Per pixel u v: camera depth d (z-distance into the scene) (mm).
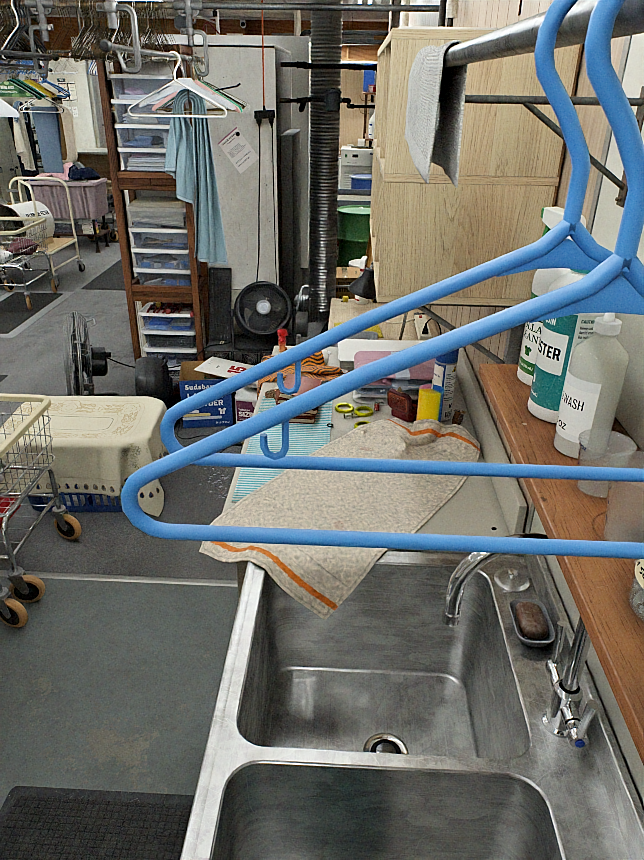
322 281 4607
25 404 3086
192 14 2889
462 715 1378
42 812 1777
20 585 2434
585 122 1145
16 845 1700
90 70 6915
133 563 2706
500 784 947
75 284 6358
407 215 1309
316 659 1473
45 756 1931
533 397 961
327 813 994
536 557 1281
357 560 1348
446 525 1497
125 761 1920
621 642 577
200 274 4003
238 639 1155
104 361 3680
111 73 3497
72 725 2024
